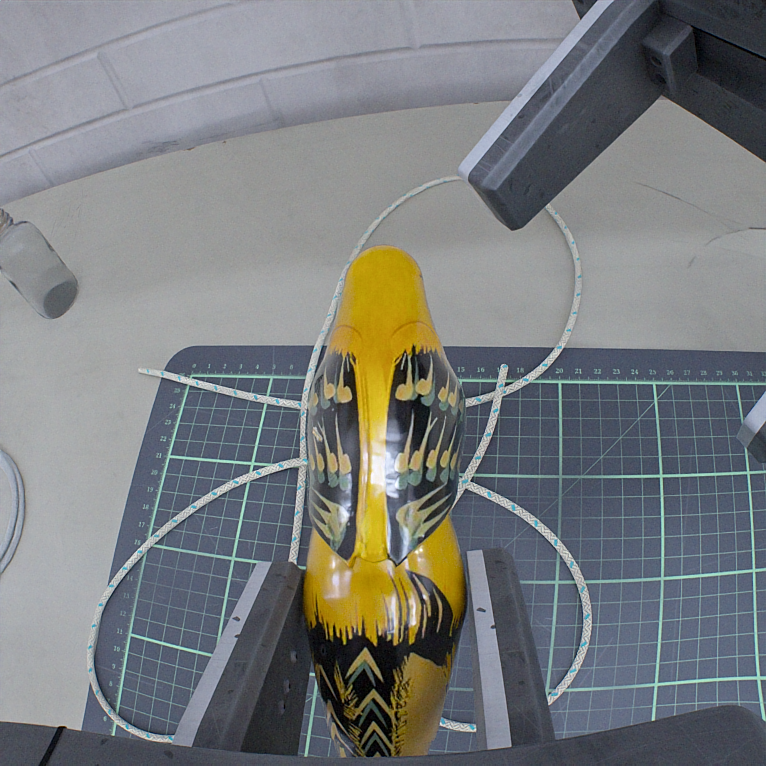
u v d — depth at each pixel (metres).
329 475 0.105
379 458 0.102
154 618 0.265
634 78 0.109
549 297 0.324
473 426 0.290
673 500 0.250
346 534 0.098
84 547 0.294
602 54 0.099
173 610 0.266
